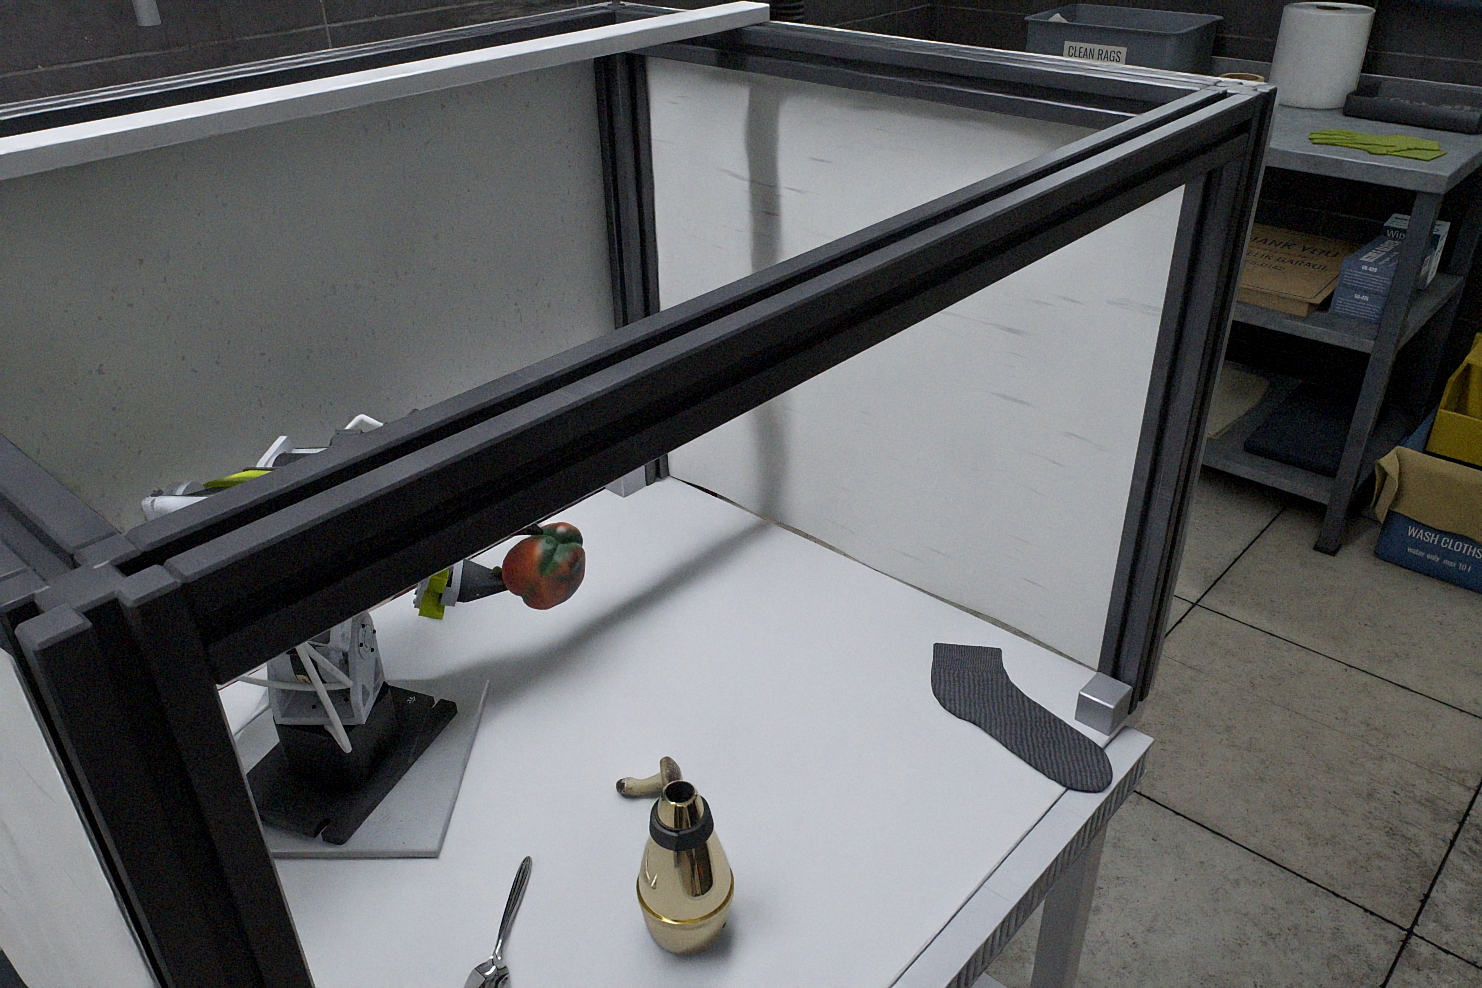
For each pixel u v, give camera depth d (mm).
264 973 395
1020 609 1208
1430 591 2524
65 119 852
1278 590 2537
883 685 1148
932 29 3477
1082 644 1163
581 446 436
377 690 1030
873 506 1284
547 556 1059
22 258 902
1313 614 2461
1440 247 2638
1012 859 961
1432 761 2085
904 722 1101
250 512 359
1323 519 2780
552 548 1062
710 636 1220
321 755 1003
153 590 319
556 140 1247
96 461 998
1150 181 723
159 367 1008
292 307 1086
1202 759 2099
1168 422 963
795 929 902
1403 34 2672
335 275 1108
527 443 402
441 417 406
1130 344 997
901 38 1029
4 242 890
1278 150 2361
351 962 884
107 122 732
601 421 426
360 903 931
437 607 1117
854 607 1259
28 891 522
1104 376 1027
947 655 1179
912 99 1045
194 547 349
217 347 1041
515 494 408
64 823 337
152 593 318
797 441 1335
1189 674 2302
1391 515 2575
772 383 497
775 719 1108
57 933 525
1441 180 2187
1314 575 2583
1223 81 849
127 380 991
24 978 863
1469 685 2258
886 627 1228
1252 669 2311
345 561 373
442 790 1022
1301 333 2498
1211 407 973
